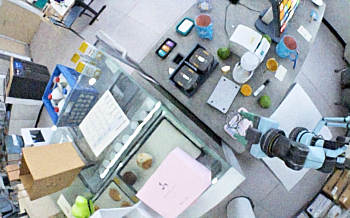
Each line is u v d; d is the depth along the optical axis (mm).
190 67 733
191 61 722
